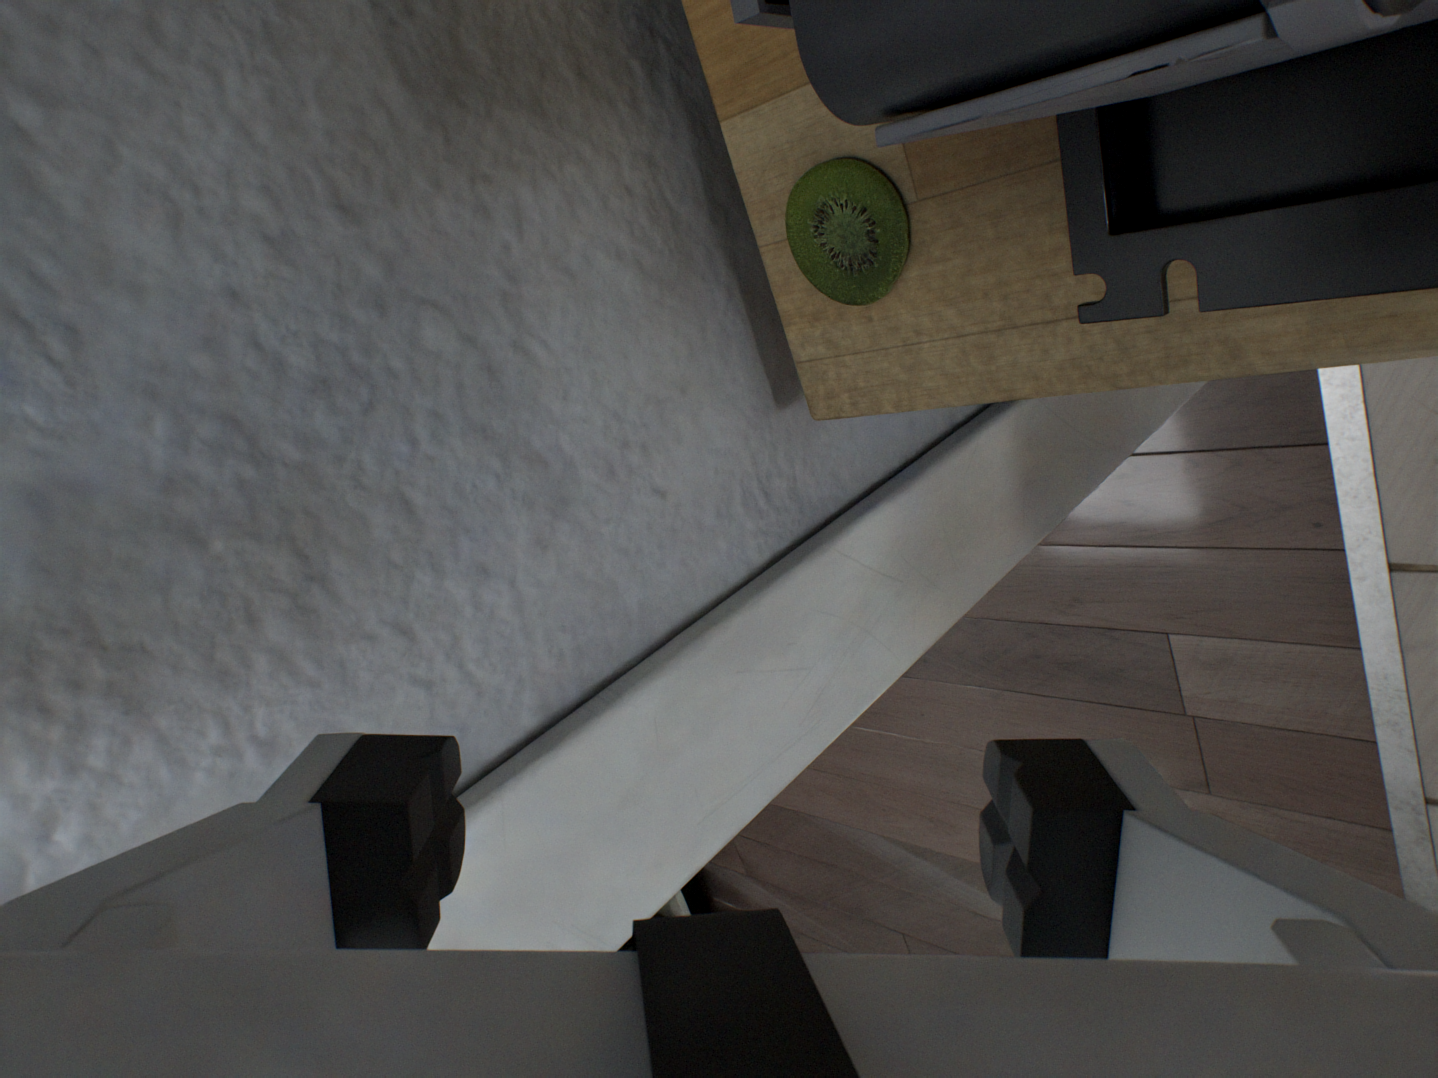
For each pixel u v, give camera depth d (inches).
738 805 13.04
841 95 5.02
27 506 8.33
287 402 9.75
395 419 10.50
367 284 10.30
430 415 10.78
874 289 11.83
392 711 10.47
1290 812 50.39
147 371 8.93
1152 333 10.06
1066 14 4.15
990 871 4.23
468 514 11.08
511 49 11.48
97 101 8.70
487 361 11.25
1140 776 3.85
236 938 3.45
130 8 8.88
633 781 11.86
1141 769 3.90
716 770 12.78
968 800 66.12
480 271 11.19
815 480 15.05
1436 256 6.83
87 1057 2.06
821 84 5.02
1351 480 41.47
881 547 15.12
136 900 3.12
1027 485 18.04
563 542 11.94
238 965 2.35
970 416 17.92
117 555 8.77
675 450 13.15
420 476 10.69
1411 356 8.72
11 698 8.26
